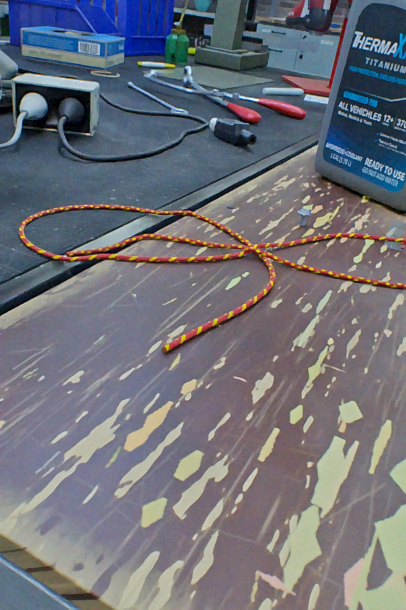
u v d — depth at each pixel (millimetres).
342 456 255
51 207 510
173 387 284
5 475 221
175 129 874
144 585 188
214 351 318
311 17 1487
